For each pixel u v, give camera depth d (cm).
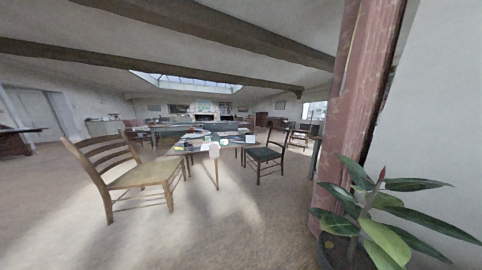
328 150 56.1
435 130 39.4
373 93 51.7
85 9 106.8
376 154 53.7
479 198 33.7
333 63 194.2
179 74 236.7
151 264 53.8
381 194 43.7
